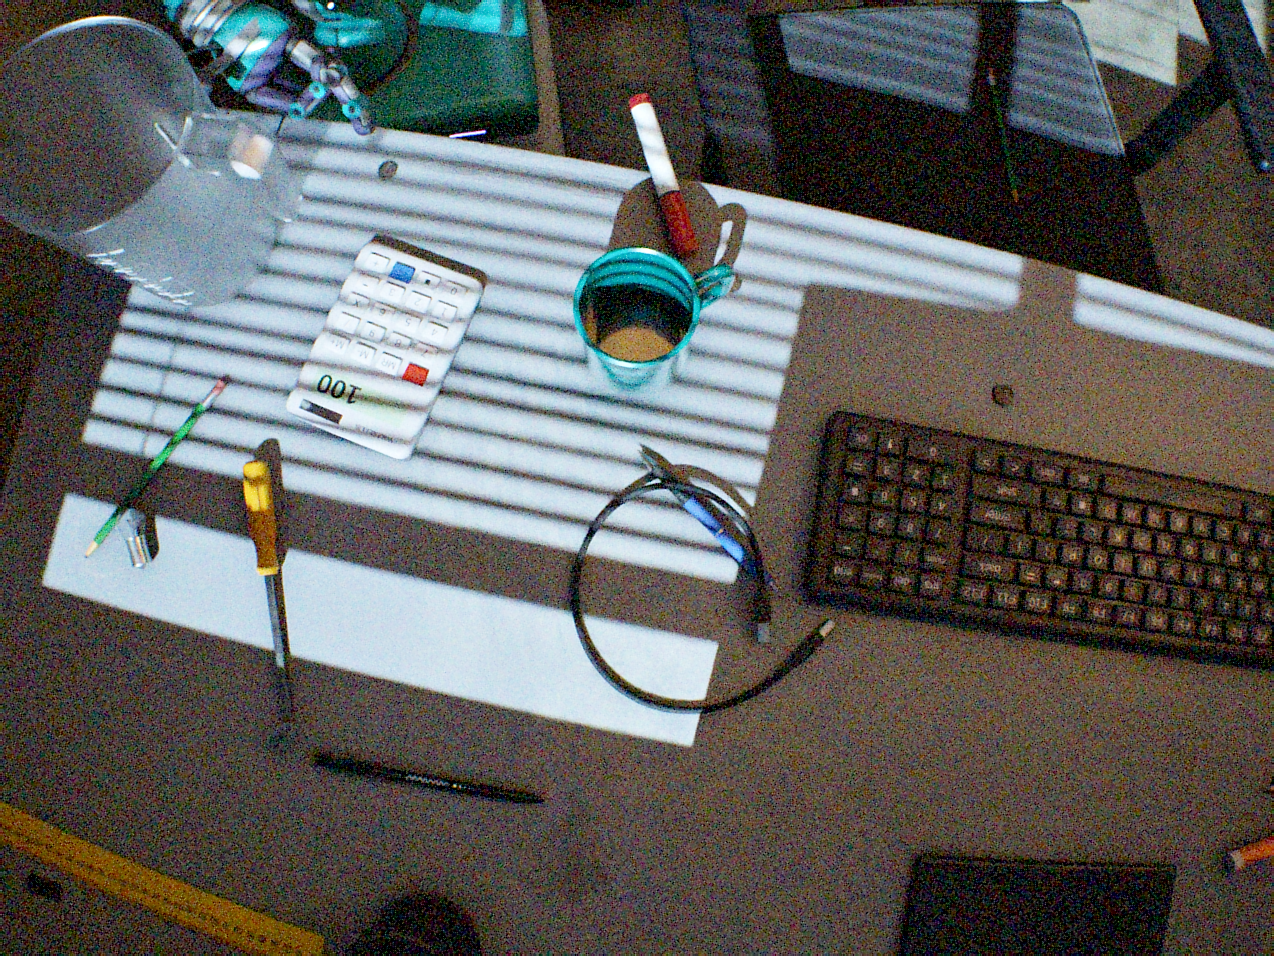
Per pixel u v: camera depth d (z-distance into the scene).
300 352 0.721
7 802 0.668
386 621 0.692
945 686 0.686
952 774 0.676
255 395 0.716
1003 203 1.032
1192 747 0.678
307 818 0.671
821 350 0.722
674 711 0.677
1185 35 1.580
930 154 1.036
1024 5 1.086
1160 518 0.683
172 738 0.678
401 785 0.675
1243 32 0.848
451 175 0.741
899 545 0.677
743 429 0.713
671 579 0.697
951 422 0.714
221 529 0.701
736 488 0.706
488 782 0.676
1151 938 0.644
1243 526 0.682
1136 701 0.683
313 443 0.711
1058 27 1.076
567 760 0.678
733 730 0.682
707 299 0.696
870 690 0.686
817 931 0.660
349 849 0.668
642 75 1.551
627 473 0.708
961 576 0.679
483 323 0.724
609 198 0.738
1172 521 0.682
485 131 1.037
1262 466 0.710
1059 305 0.728
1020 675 0.687
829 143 1.041
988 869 0.654
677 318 0.715
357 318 0.709
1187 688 0.684
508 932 0.660
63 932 0.654
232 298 0.727
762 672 0.687
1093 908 0.649
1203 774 0.674
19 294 1.204
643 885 0.665
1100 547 0.684
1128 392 0.718
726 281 0.665
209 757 0.676
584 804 0.674
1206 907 0.658
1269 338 0.726
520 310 0.725
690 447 0.711
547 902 0.663
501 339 0.722
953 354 0.722
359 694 0.684
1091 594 0.672
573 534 0.701
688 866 0.667
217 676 0.685
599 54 1.557
